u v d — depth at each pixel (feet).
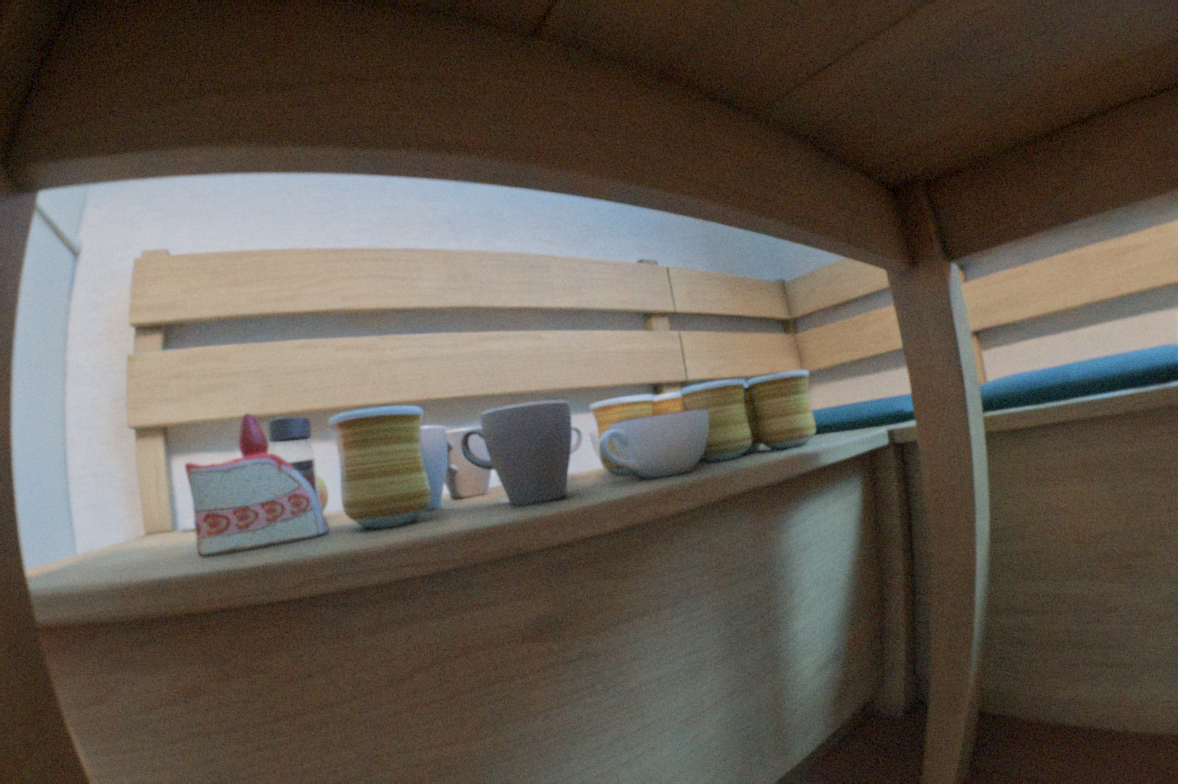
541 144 0.661
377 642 0.916
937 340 1.362
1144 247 1.577
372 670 0.898
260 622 0.789
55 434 1.260
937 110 0.939
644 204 0.825
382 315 2.300
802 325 3.960
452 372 2.299
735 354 3.402
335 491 2.068
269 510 0.956
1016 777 1.186
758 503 1.598
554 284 2.677
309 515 1.041
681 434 1.479
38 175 0.292
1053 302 2.117
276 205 2.031
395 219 2.386
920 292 1.392
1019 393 1.520
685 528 1.411
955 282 1.376
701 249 3.629
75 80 0.293
